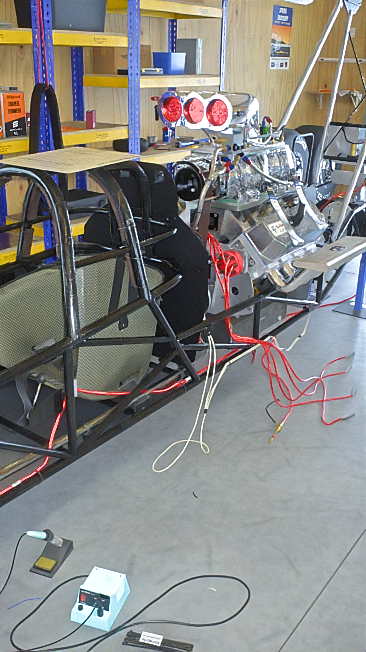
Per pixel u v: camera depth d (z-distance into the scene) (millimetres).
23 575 2033
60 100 4374
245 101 2576
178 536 2219
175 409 3022
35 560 2096
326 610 1927
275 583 2025
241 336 2824
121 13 4528
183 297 2492
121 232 2078
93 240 2690
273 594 1983
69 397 1923
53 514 2310
